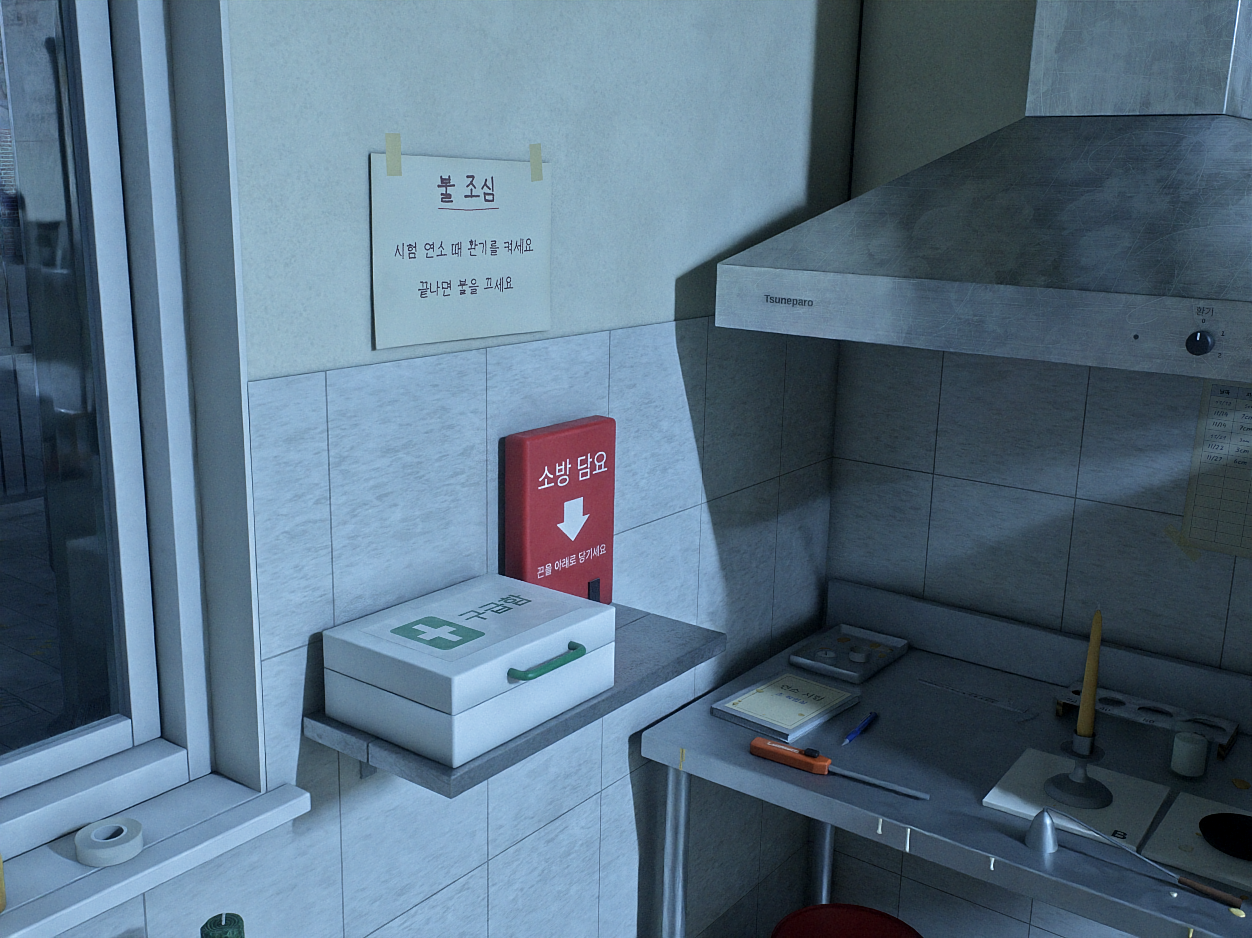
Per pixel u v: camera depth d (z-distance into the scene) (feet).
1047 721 6.475
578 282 5.422
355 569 4.616
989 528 7.138
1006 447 6.994
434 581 4.969
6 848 3.969
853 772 5.770
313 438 4.359
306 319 4.269
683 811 6.329
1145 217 5.009
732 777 5.930
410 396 4.702
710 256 6.231
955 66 6.808
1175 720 6.296
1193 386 6.354
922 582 7.450
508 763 4.317
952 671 7.094
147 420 4.251
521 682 4.356
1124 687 6.709
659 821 6.677
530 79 4.977
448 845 5.298
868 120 7.161
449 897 5.359
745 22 6.151
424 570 4.913
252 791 4.434
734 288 5.778
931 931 7.838
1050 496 6.893
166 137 4.019
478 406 5.014
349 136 4.295
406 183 4.515
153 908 4.137
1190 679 6.496
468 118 4.736
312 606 4.477
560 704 4.563
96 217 4.024
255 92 3.969
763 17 6.274
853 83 7.141
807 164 6.866
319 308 4.307
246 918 4.465
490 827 5.510
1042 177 5.423
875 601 7.522
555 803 5.879
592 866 6.220
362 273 4.436
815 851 7.932
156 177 4.013
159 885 4.141
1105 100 5.566
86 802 4.170
